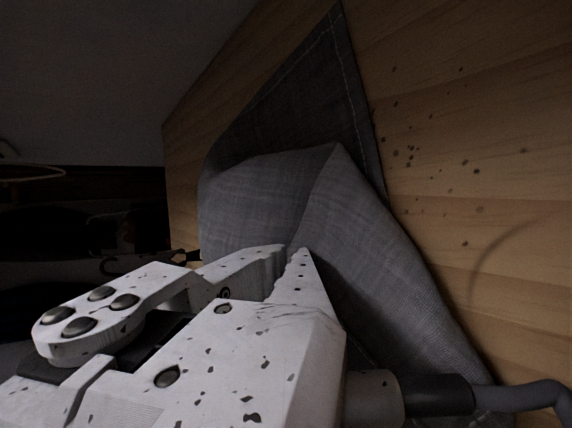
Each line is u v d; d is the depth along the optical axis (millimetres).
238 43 208
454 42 91
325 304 79
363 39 119
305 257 116
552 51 73
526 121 78
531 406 58
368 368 102
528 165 79
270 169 140
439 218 99
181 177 353
